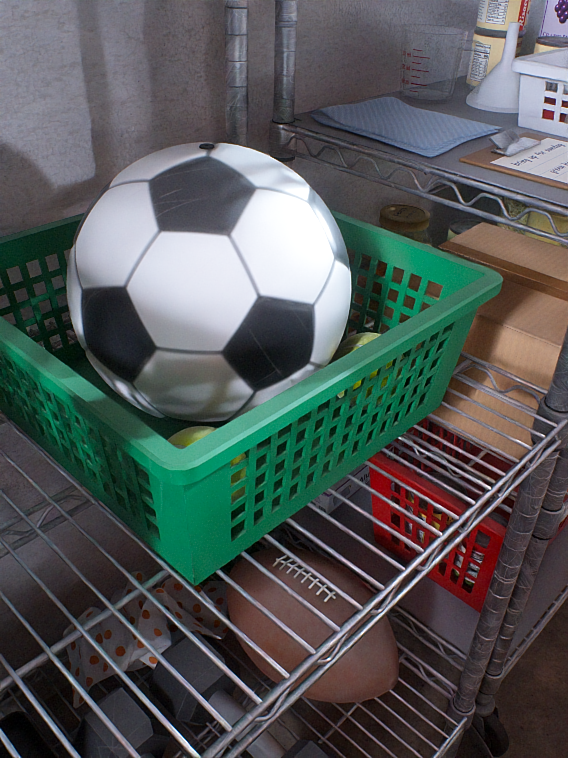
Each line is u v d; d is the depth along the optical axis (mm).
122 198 462
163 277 438
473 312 557
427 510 988
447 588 1048
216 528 428
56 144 701
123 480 444
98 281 459
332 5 893
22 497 864
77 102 698
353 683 806
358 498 1210
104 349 475
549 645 1173
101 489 490
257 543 1247
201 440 367
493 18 928
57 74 671
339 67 951
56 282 770
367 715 1064
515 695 1096
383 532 1099
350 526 1156
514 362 766
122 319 453
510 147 729
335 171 1038
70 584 997
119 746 757
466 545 1019
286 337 465
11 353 442
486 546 994
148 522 455
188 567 437
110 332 463
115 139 748
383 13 970
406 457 1108
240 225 444
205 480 389
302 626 821
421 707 1076
